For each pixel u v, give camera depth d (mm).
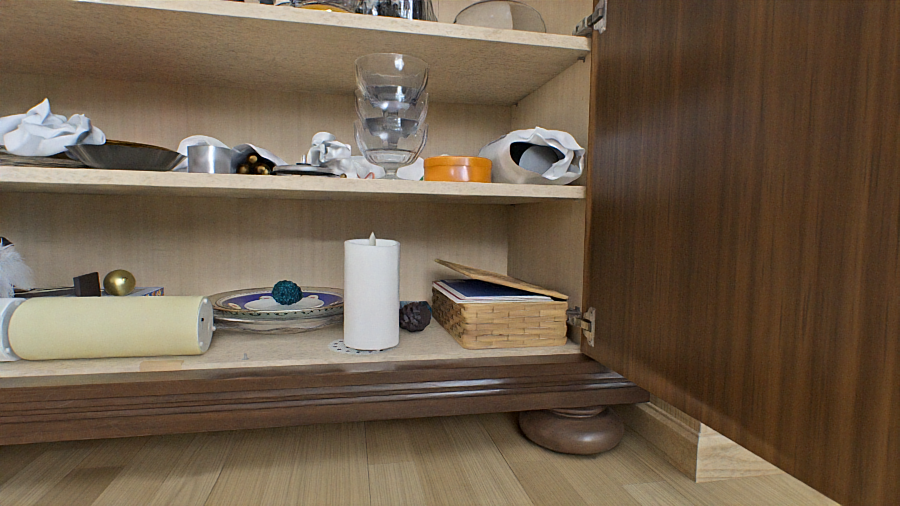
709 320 525
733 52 493
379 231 1178
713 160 520
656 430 785
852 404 374
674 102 584
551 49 806
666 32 600
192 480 677
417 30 747
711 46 524
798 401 419
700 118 540
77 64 935
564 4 924
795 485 693
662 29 607
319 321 918
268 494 646
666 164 598
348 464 729
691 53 555
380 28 735
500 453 772
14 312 677
